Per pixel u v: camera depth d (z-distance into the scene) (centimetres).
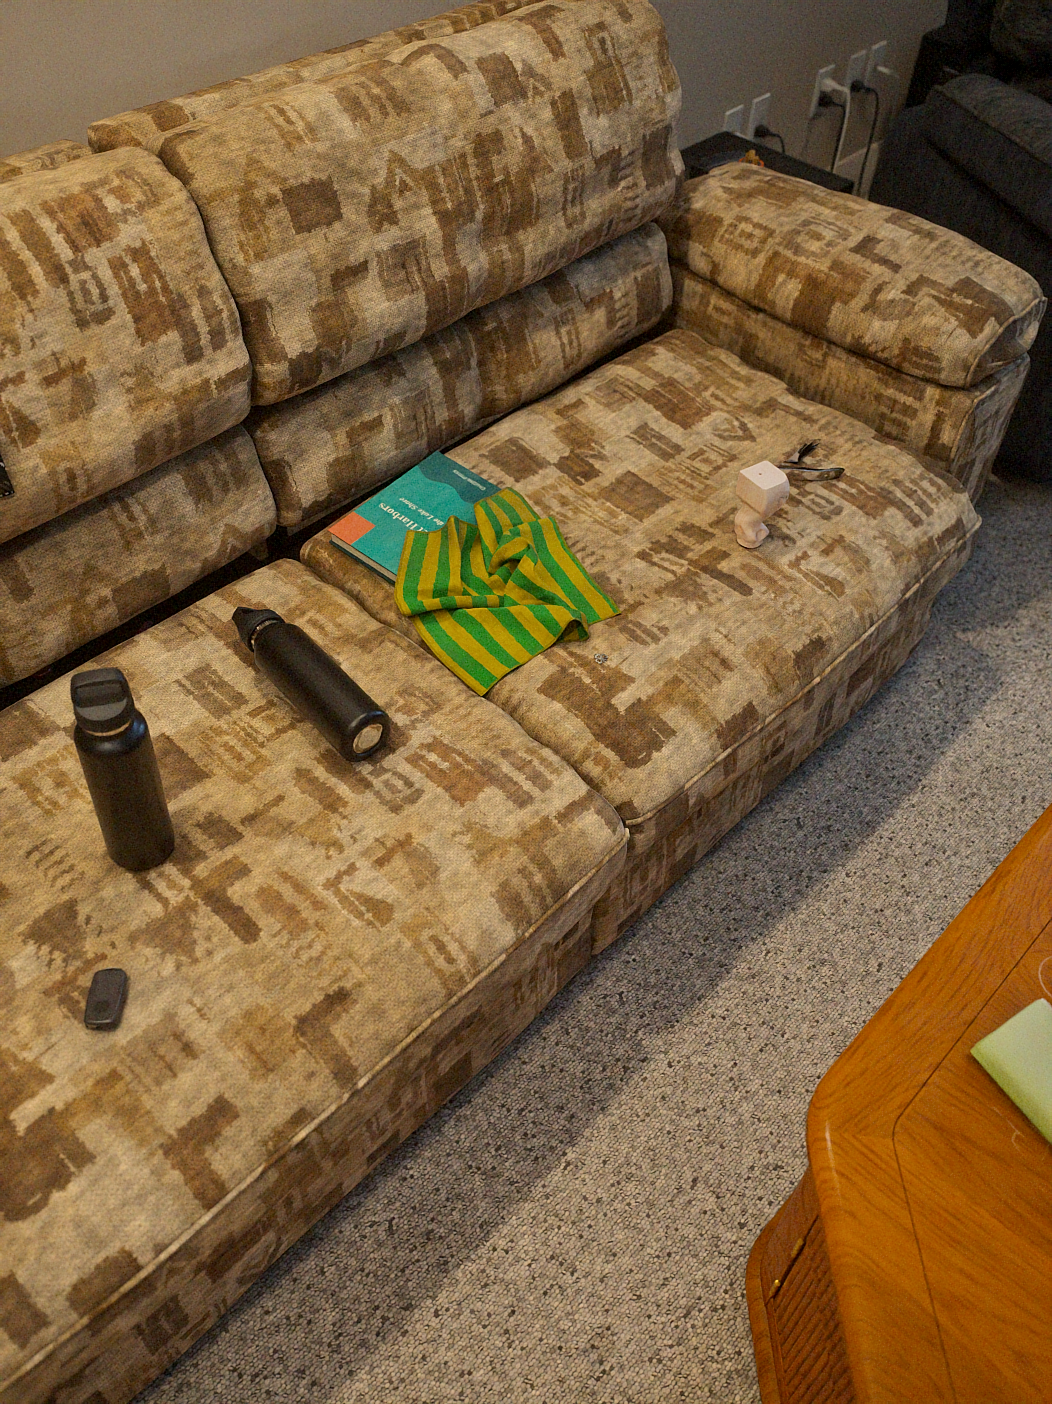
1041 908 136.6
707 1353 148.0
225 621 164.8
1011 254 240.8
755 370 214.4
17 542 149.3
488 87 171.5
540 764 152.4
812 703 174.7
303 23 196.3
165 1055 123.0
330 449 174.1
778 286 205.8
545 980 167.7
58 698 153.2
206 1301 138.4
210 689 156.4
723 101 290.7
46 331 136.3
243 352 155.7
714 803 184.1
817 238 205.3
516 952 142.1
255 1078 124.0
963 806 207.0
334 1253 153.9
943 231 204.5
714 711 162.4
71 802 143.2
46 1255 111.7
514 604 169.0
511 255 180.7
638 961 184.1
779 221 209.0
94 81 176.1
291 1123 124.5
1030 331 200.4
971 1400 102.8
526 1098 168.8
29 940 131.4
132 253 141.9
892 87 346.3
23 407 137.0
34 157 152.6
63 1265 111.9
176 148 148.1
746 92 295.6
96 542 154.0
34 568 149.6
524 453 191.7
